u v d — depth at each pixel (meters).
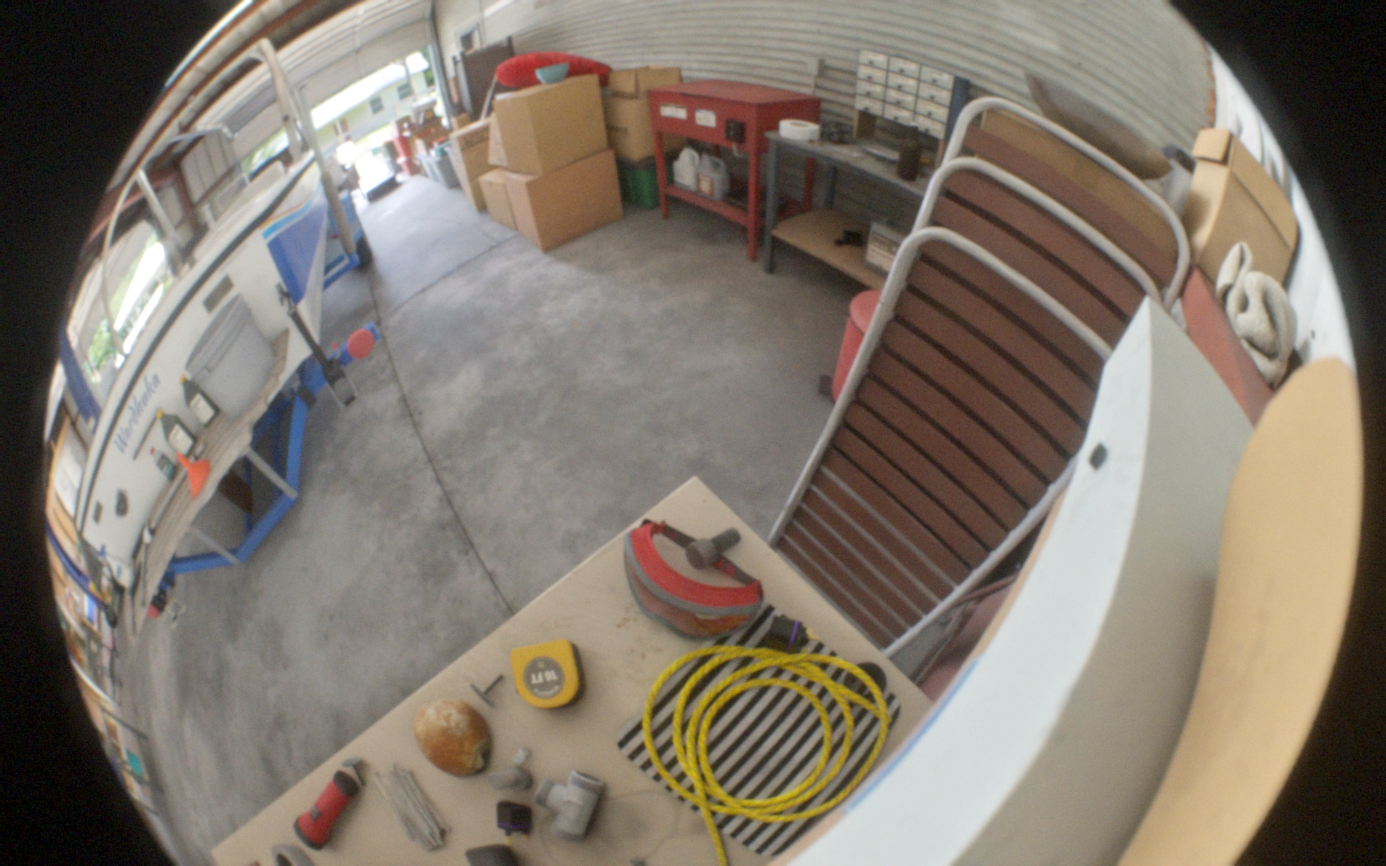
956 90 0.959
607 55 2.232
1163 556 0.067
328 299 2.498
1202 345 0.203
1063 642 0.074
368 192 3.809
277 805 0.268
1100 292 0.414
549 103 1.591
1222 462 0.080
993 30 0.685
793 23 1.292
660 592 0.434
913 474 0.793
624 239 2.321
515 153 1.875
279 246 0.778
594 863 0.332
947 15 0.768
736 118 1.501
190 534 1.364
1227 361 0.143
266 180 1.279
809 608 0.491
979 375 0.644
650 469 1.512
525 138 1.729
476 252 2.435
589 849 0.343
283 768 0.805
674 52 1.892
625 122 1.996
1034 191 0.405
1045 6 0.384
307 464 1.601
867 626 1.031
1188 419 0.091
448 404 1.719
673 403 1.655
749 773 0.391
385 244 2.856
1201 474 0.078
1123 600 0.064
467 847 0.324
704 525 0.551
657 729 0.421
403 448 1.610
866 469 0.873
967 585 0.752
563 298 2.042
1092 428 0.164
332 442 1.661
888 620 0.971
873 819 0.084
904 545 0.867
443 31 3.256
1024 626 0.107
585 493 1.472
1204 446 0.084
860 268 1.696
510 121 1.674
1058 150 0.364
